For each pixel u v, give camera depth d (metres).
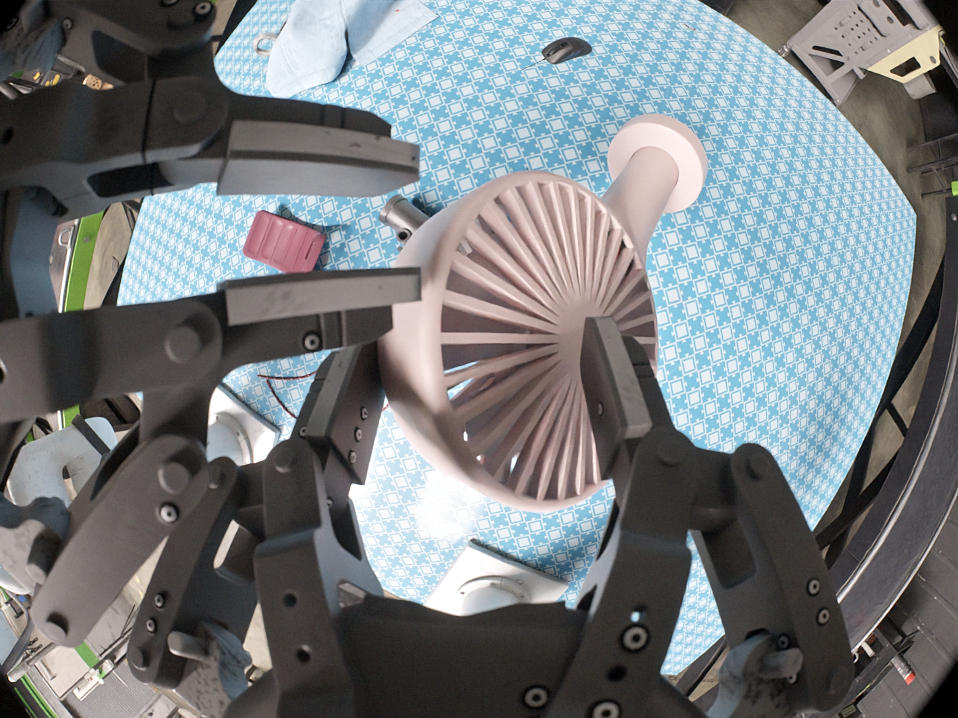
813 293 0.393
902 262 0.335
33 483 0.151
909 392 0.955
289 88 0.428
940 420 0.292
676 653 0.507
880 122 0.745
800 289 0.397
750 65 0.345
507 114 0.422
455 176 0.444
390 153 0.057
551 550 0.499
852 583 0.354
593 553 0.492
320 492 0.061
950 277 0.271
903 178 0.775
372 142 0.054
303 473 0.062
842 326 0.389
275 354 0.053
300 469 0.063
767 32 0.829
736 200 0.396
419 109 0.434
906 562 0.334
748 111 0.365
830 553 0.743
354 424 0.082
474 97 0.423
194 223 0.502
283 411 0.521
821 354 0.403
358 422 0.085
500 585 0.490
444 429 0.081
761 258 0.402
